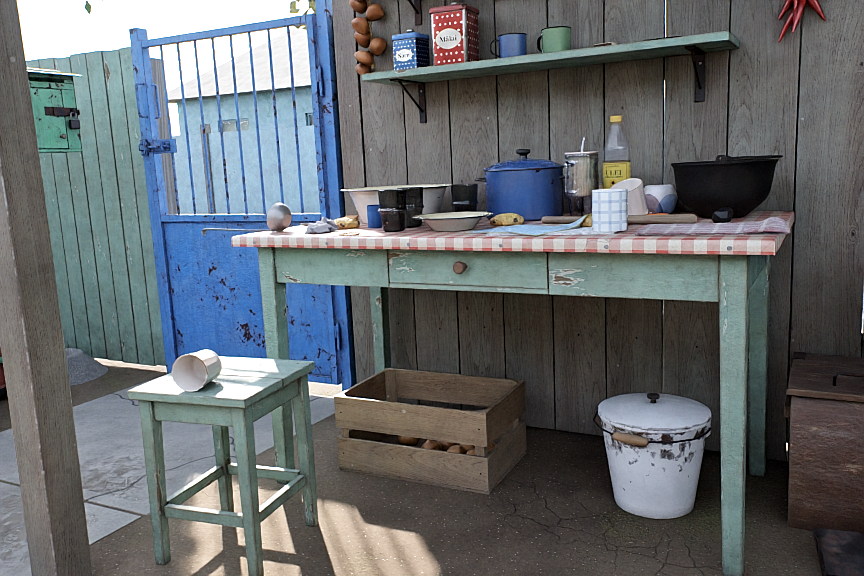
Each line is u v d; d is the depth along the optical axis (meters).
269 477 2.007
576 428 2.508
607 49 2.043
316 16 2.846
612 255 1.686
